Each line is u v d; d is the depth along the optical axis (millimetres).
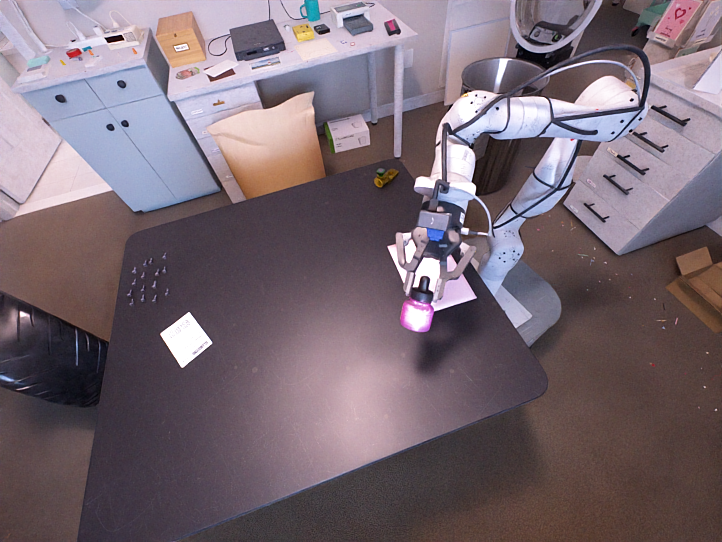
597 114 538
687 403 1173
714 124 1030
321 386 620
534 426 1178
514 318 1110
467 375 606
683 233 1605
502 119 524
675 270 1490
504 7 2154
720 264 1366
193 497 534
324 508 1097
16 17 1501
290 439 571
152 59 1570
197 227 916
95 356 1125
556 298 1149
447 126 459
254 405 612
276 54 1567
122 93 1509
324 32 1656
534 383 586
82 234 2043
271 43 1545
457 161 506
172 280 811
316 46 1574
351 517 1075
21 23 1521
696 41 1270
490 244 950
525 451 1136
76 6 1531
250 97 1544
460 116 510
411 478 1122
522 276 1215
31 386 981
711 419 1137
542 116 546
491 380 596
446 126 457
